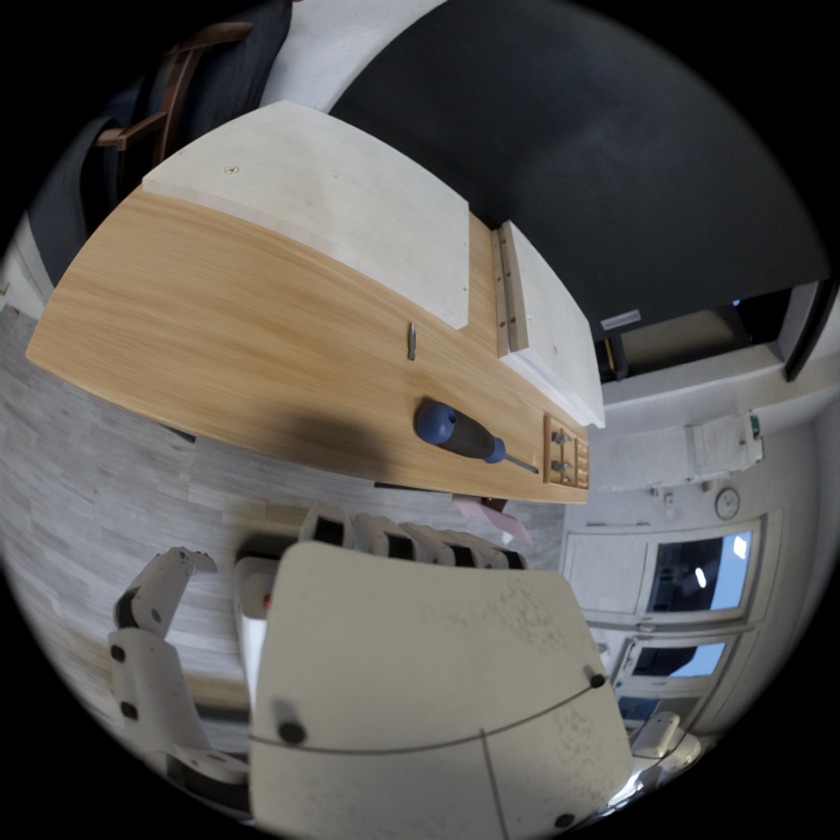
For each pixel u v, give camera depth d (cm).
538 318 32.3
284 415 15.7
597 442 142.1
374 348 20.9
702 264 30.8
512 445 31.1
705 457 82.7
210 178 10.7
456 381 26.4
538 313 32.8
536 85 13.6
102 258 6.3
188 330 11.9
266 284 15.7
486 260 36.5
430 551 7.9
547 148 25.3
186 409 11.6
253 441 14.1
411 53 11.0
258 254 15.3
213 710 32.7
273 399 15.3
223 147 10.7
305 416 16.6
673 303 47.1
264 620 40.4
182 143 11.5
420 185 27.5
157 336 10.4
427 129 26.3
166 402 10.8
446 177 36.0
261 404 14.8
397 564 5.3
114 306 7.9
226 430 13.1
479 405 28.1
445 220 28.9
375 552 6.5
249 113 11.6
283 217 15.2
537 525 185.2
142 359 9.7
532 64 9.6
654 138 12.5
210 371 12.8
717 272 29.3
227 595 60.8
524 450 32.8
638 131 13.2
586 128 18.3
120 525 41.2
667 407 107.3
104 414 43.2
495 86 15.9
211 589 57.8
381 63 12.9
